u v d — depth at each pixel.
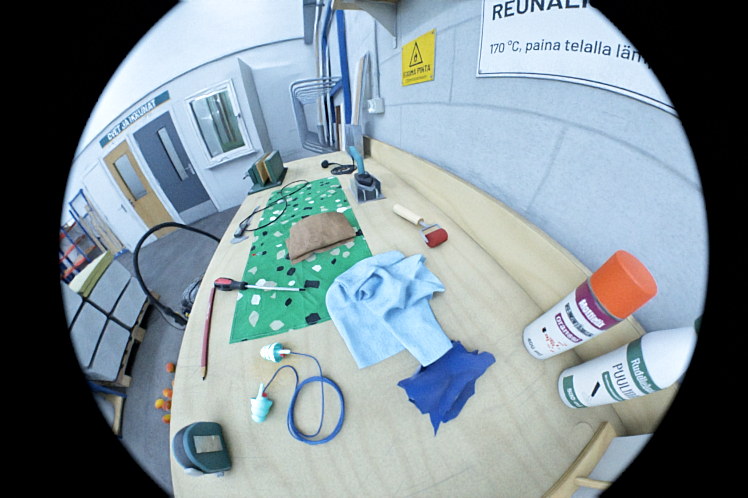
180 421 0.117
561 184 0.196
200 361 0.199
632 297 0.076
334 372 0.214
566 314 0.150
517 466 0.102
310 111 2.717
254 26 1.239
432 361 0.207
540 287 0.254
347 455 0.137
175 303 1.192
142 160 1.300
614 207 0.128
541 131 0.193
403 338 0.241
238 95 1.607
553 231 0.233
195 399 0.152
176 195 1.998
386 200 0.561
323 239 0.383
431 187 0.515
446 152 0.436
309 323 0.268
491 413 0.160
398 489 0.106
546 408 0.145
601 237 0.155
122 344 0.582
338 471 0.122
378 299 0.284
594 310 0.113
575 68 0.095
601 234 0.155
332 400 0.186
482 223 0.363
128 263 1.682
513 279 0.314
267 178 0.784
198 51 1.071
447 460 0.127
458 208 0.427
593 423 0.101
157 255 1.798
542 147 0.204
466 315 0.269
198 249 1.830
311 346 0.241
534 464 0.096
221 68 1.223
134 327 0.779
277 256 0.386
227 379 0.188
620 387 0.071
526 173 0.250
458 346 0.221
